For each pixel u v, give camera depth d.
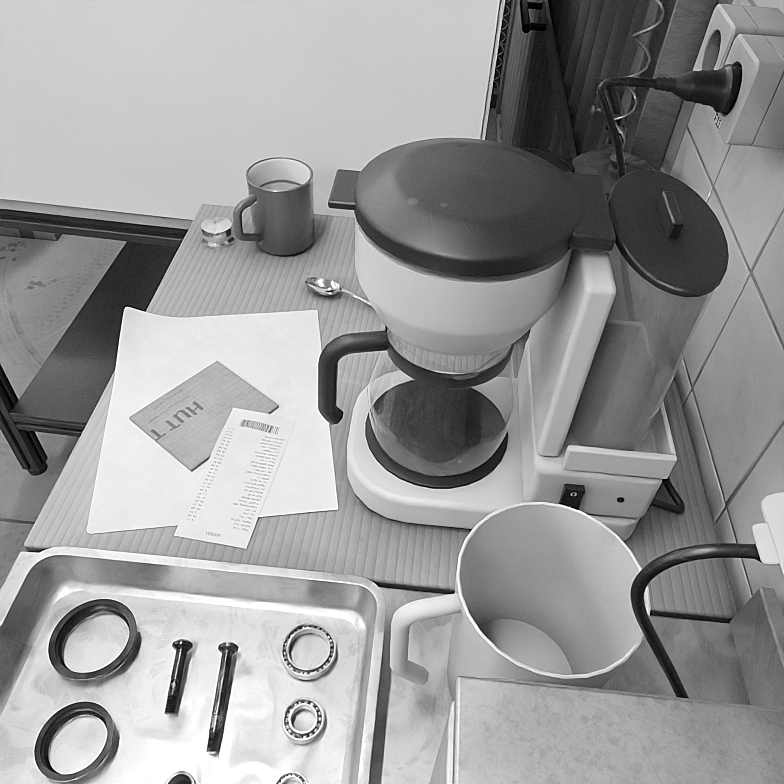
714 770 0.246
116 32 0.913
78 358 1.683
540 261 0.430
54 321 2.116
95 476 0.641
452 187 0.449
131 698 0.507
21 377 1.951
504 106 2.967
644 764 0.246
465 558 0.451
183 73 0.941
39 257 2.330
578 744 0.249
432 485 0.599
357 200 0.455
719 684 0.535
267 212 0.839
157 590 0.562
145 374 0.733
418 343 0.489
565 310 0.488
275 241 0.867
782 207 0.590
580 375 0.484
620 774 0.243
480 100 0.918
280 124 0.975
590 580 0.483
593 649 0.495
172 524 0.609
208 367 0.739
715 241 0.459
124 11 0.893
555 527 0.475
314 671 0.519
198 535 0.603
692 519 0.639
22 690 0.508
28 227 1.178
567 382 0.490
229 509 0.622
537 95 1.998
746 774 0.245
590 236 0.440
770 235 0.608
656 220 0.472
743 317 0.641
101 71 0.953
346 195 0.464
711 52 0.636
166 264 1.954
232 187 1.057
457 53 0.880
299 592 0.552
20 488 1.697
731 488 0.632
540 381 0.559
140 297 1.850
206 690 0.513
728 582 0.596
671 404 0.739
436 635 0.551
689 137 0.824
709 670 0.542
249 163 1.024
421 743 0.496
